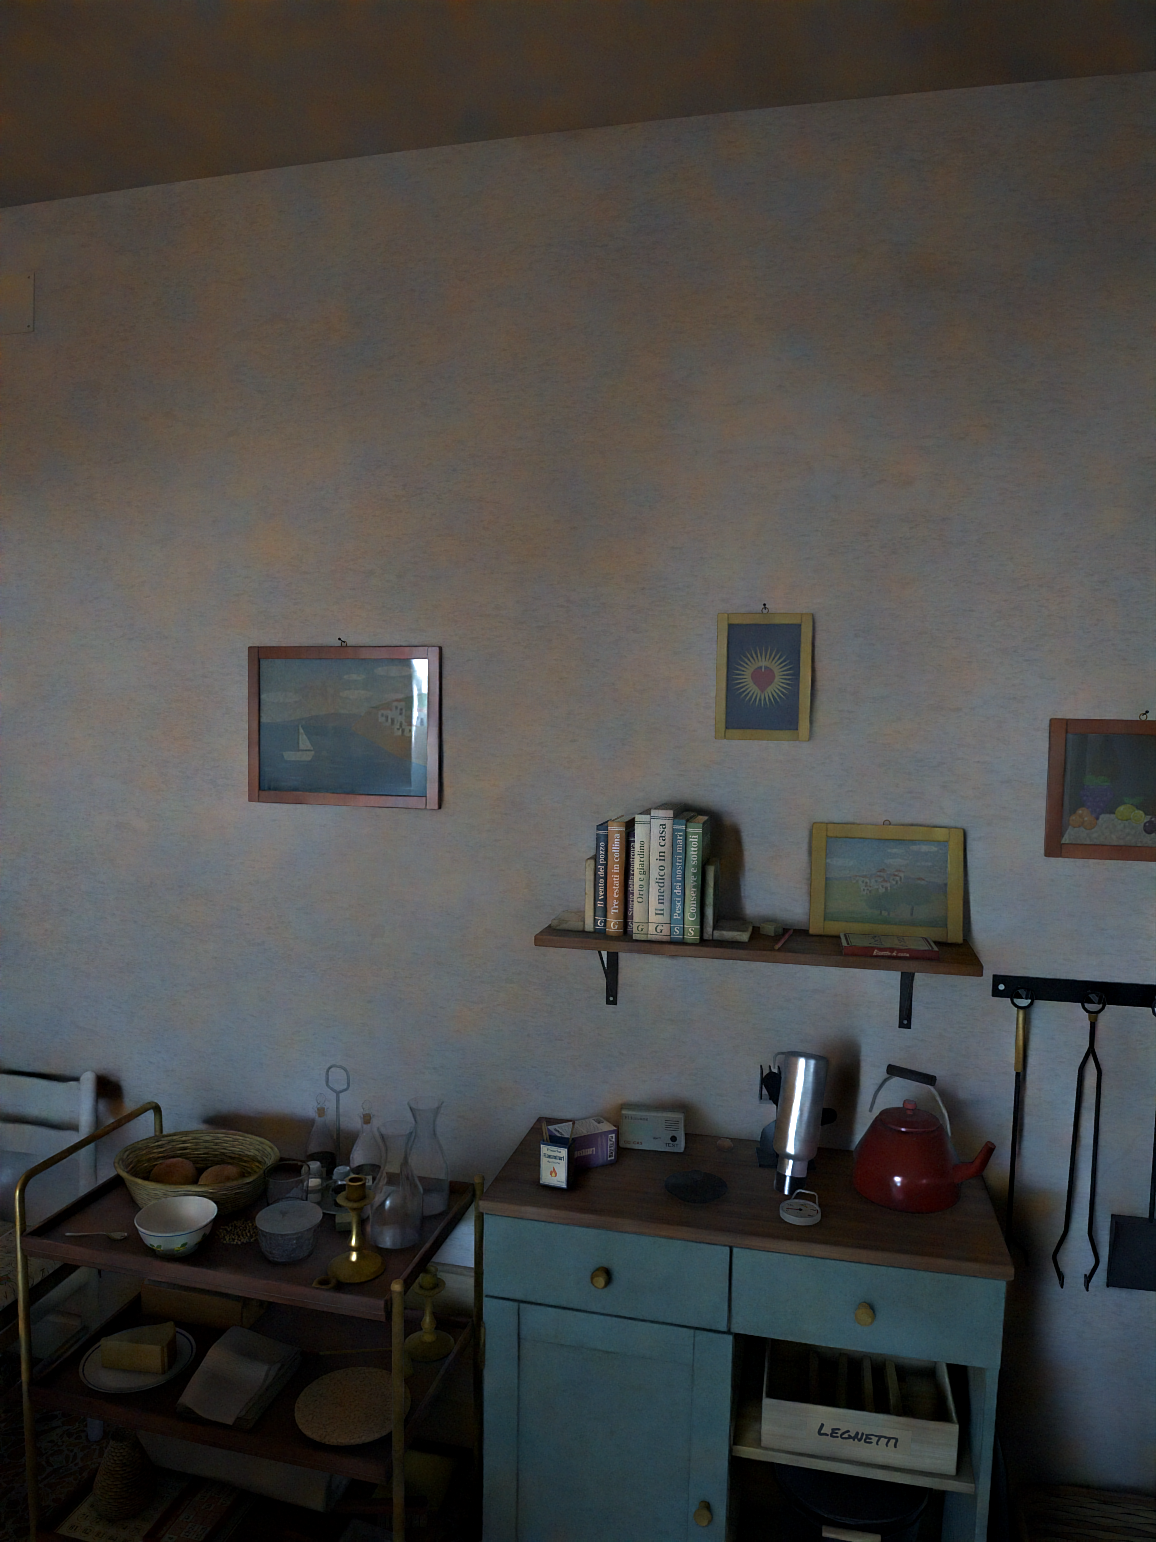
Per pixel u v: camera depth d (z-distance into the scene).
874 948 1.648
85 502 2.171
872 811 1.823
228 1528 1.747
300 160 1.996
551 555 1.936
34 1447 1.706
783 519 1.832
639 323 1.872
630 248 1.868
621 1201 1.640
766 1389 1.618
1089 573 1.717
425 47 1.642
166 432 2.116
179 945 2.175
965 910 1.795
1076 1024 1.761
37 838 2.247
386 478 2.006
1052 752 1.731
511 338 1.931
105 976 2.225
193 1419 1.646
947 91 1.725
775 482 1.831
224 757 2.124
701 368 1.851
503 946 2.002
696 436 1.860
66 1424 2.220
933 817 1.799
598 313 1.889
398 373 1.988
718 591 1.866
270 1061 2.139
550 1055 1.991
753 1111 1.903
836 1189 1.691
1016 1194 1.800
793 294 1.805
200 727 2.134
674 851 1.731
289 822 2.097
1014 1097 1.753
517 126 1.871
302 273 2.024
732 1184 1.706
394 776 2.025
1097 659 1.721
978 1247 1.503
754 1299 1.543
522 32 1.602
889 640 1.800
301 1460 1.562
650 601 1.896
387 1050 2.073
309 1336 1.889
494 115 1.836
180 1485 1.844
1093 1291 1.777
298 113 1.833
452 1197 1.894
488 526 1.962
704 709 1.884
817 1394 1.666
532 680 1.958
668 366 1.864
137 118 1.846
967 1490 1.522
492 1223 1.638
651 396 1.875
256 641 2.092
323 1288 1.542
